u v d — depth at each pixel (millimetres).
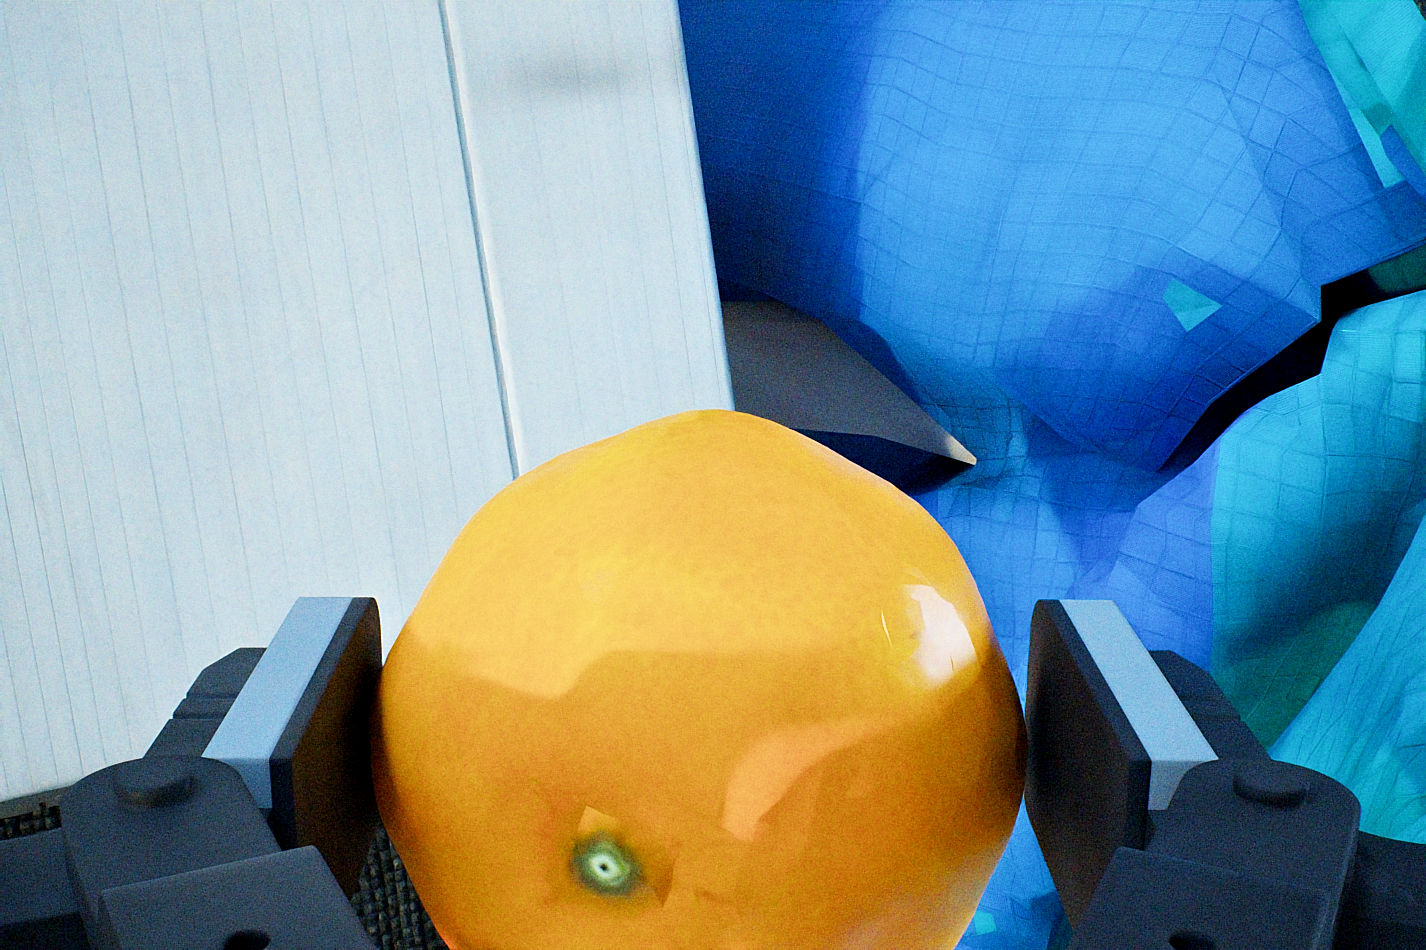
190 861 110
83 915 110
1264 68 262
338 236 238
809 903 138
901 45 302
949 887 146
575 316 255
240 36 230
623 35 257
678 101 261
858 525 146
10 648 220
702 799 136
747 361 364
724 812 136
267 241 233
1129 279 272
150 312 226
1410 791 220
